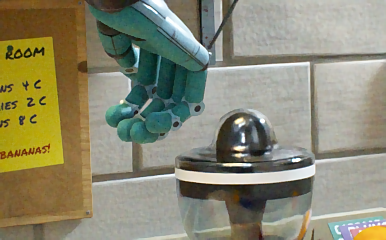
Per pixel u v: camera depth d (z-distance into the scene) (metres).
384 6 1.670
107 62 1.458
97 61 1.451
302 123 1.613
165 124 0.947
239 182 1.240
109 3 0.850
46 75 1.398
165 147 1.507
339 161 1.651
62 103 1.412
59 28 1.403
